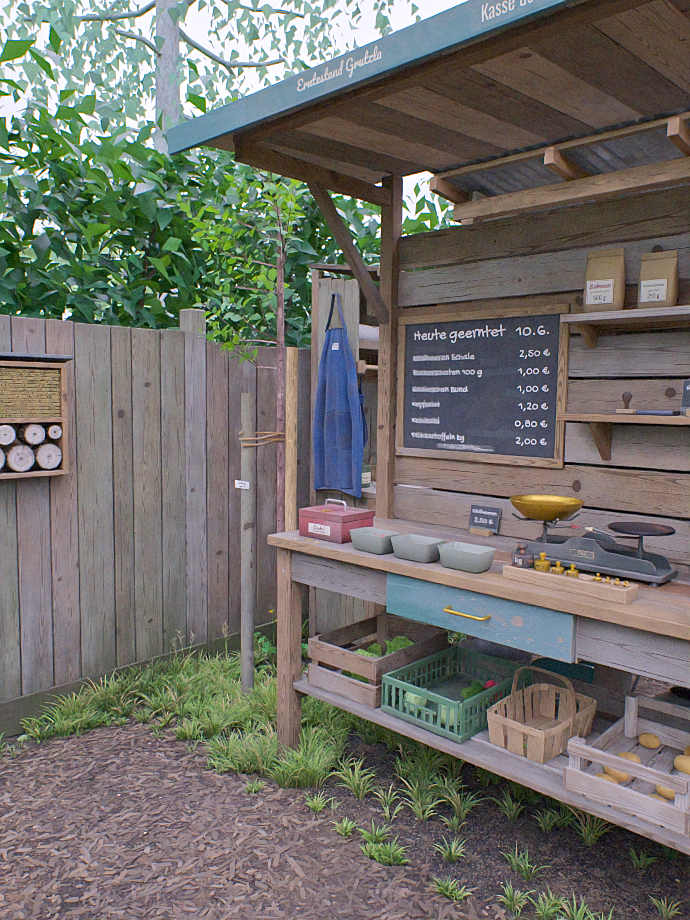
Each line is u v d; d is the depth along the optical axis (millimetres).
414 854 2071
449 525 2618
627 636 1644
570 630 1715
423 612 2015
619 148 3788
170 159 3651
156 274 3994
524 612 1797
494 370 2442
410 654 2379
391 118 2078
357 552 2178
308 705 2868
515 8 1381
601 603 1669
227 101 10349
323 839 2132
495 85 1851
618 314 2002
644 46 1645
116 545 3006
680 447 2054
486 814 2274
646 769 1669
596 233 2183
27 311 3242
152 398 3080
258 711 2859
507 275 2397
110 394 2939
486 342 2457
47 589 2803
